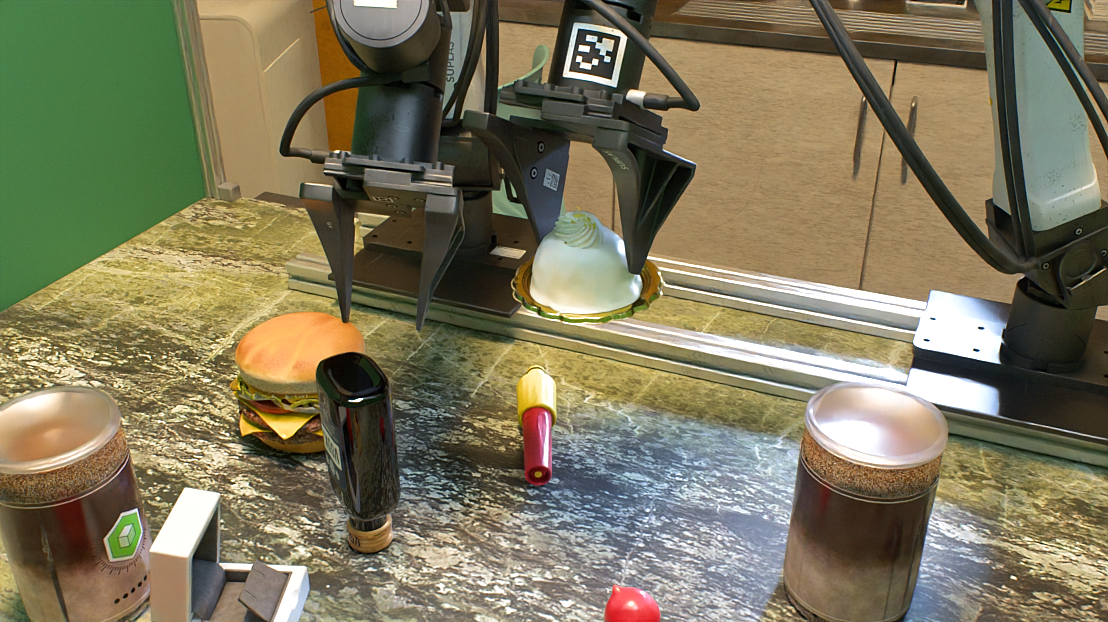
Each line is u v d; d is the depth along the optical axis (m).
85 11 1.075
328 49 3.253
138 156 1.181
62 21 1.051
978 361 0.882
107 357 0.978
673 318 1.036
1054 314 0.842
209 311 1.052
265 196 1.307
